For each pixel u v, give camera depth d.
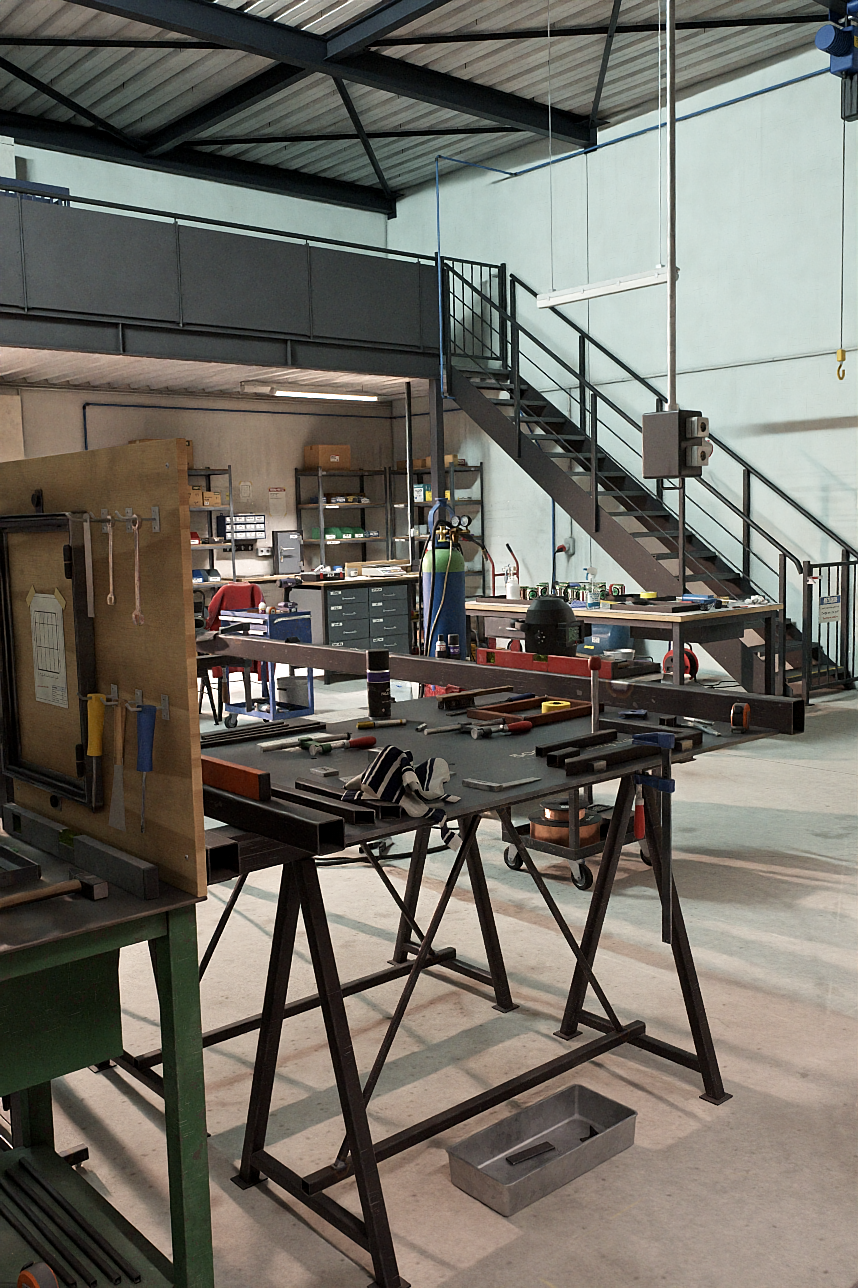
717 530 10.209
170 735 1.856
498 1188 2.439
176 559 1.789
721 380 10.039
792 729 2.997
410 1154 2.690
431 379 11.288
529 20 8.607
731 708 3.130
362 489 13.212
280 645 4.766
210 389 11.740
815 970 3.698
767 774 6.439
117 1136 2.802
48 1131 2.415
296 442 12.595
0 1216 2.150
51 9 8.212
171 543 1.796
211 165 11.577
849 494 9.239
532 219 11.518
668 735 2.650
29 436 10.669
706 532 10.298
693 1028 2.926
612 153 10.701
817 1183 2.533
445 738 3.018
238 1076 3.090
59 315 8.751
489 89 9.943
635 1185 2.543
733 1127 2.771
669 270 4.506
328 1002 2.265
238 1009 3.515
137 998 3.616
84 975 1.948
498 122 10.165
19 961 1.681
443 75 9.600
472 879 3.514
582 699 3.534
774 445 9.707
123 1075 3.112
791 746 7.177
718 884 4.571
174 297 9.355
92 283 8.896
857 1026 3.292
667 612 7.084
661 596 8.149
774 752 7.014
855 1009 3.403
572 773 2.559
